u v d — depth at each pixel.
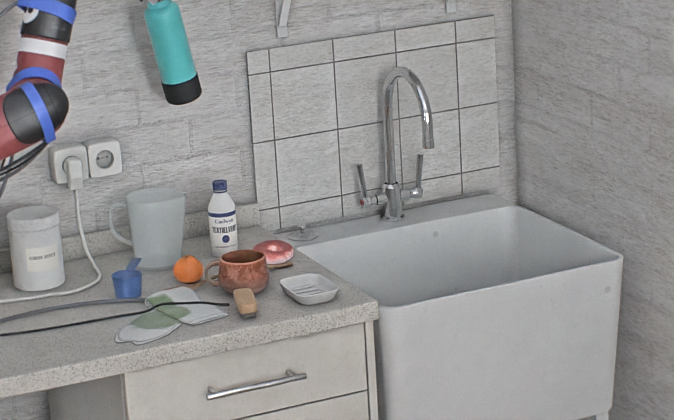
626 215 4.030
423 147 4.034
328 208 4.245
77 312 3.695
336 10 4.148
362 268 4.184
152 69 4.003
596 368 3.961
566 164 4.225
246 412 3.634
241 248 4.024
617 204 4.056
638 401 4.111
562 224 4.287
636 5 3.854
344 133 4.217
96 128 3.982
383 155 4.271
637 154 3.949
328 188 4.233
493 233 4.305
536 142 4.332
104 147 3.953
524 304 3.833
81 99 3.953
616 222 4.072
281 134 4.154
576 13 4.074
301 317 3.602
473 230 4.282
